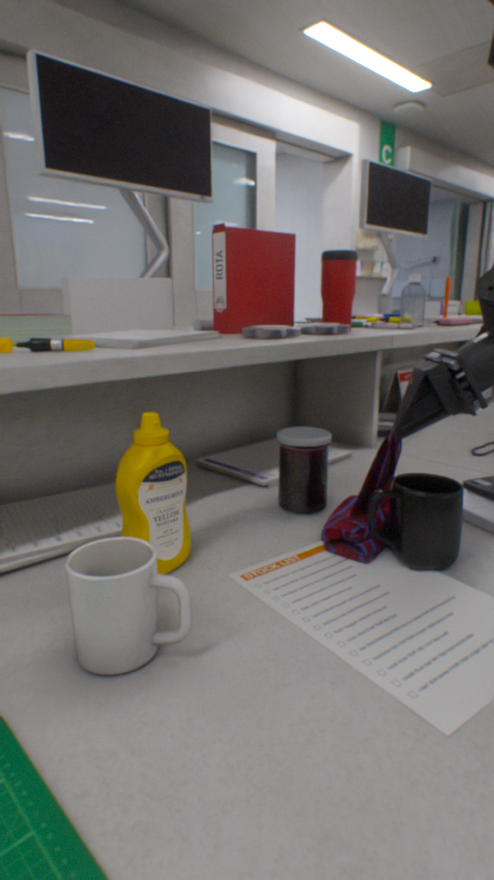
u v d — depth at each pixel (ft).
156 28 9.286
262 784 1.152
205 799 1.118
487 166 19.058
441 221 25.940
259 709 1.366
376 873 0.972
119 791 1.137
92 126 3.789
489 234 19.321
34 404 2.780
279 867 0.983
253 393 3.929
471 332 4.427
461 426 4.480
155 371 2.268
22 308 8.363
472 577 2.018
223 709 1.366
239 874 0.971
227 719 1.333
